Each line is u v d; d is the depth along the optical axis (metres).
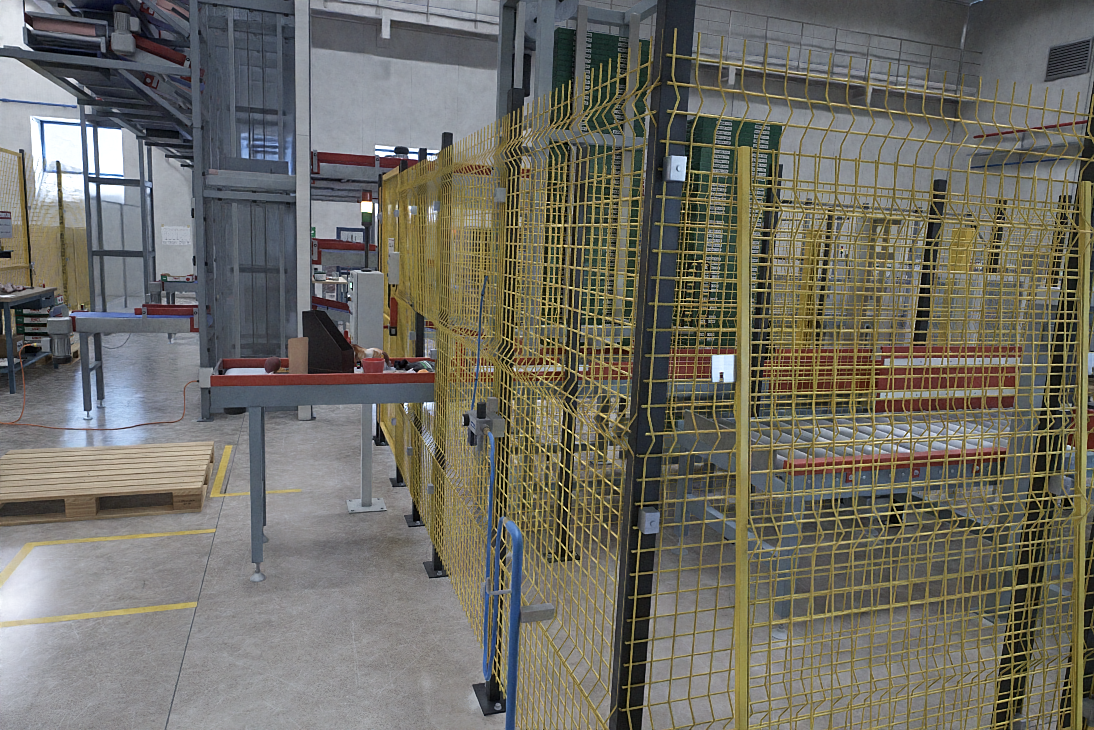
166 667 2.732
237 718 2.465
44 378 7.636
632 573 1.494
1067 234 20.007
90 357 8.949
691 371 4.015
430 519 3.632
